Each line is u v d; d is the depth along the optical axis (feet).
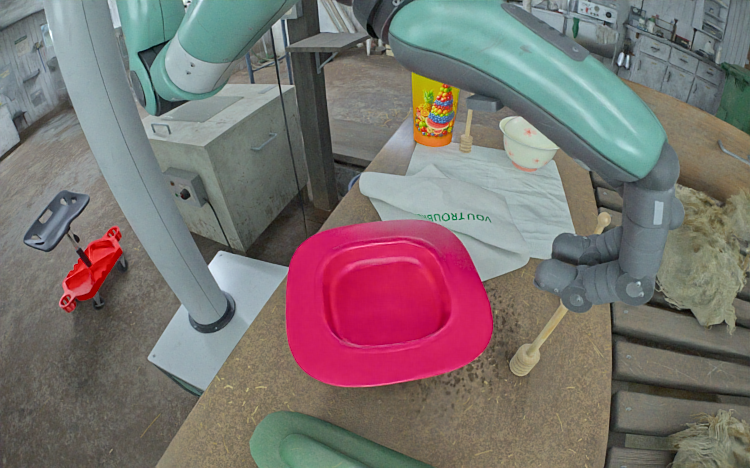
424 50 0.388
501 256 1.141
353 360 0.600
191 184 3.546
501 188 1.465
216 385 0.835
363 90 9.796
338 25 13.974
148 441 2.716
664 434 0.611
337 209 1.395
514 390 0.804
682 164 2.252
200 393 2.765
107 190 6.560
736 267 0.702
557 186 1.478
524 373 0.825
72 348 3.466
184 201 3.882
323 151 4.539
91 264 4.163
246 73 12.441
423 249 0.814
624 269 0.427
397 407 0.797
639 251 0.388
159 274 4.607
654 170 0.325
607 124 0.319
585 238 0.574
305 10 3.192
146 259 4.848
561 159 1.671
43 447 2.217
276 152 4.509
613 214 1.322
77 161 8.127
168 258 2.195
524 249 1.091
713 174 2.090
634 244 0.392
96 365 3.338
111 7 15.096
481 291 0.707
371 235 0.845
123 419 2.854
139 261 4.814
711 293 0.791
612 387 0.811
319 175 4.811
